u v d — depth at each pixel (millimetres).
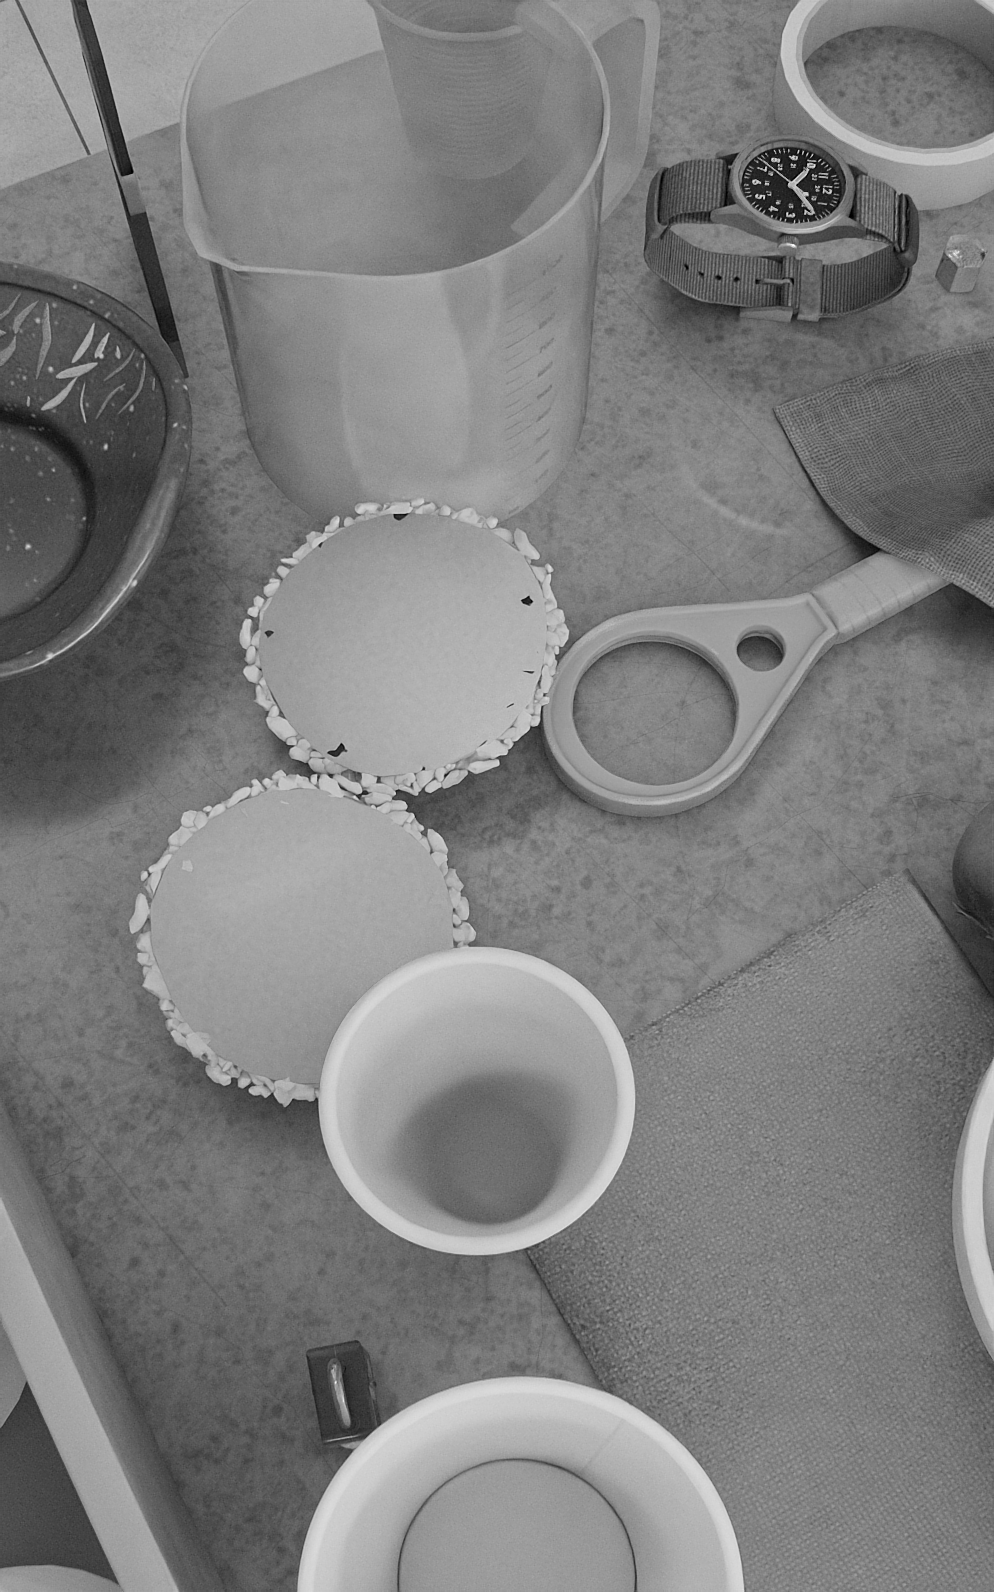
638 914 549
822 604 569
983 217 635
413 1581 478
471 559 554
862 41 661
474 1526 483
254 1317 509
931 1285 510
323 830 526
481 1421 425
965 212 635
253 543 589
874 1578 482
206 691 572
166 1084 531
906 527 573
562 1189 474
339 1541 401
